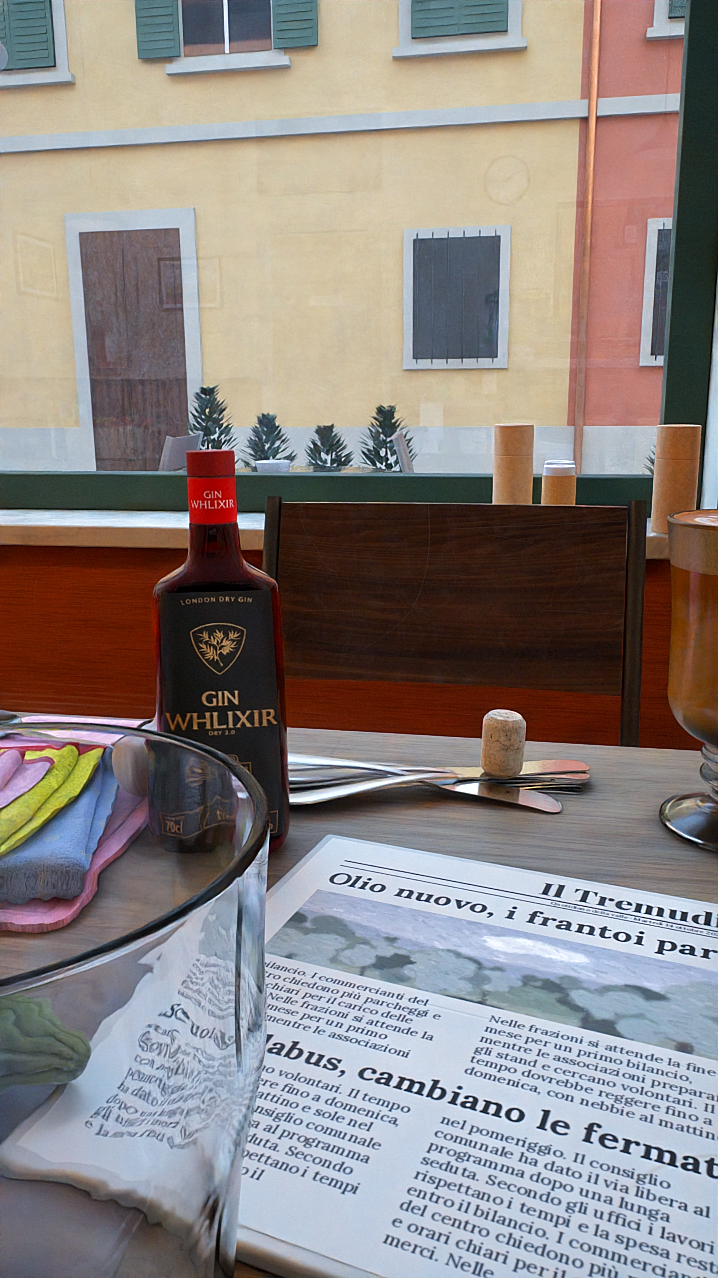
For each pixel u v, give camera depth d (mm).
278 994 325
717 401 1221
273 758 423
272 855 437
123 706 1415
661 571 1224
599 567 954
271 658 415
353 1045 299
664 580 1226
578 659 956
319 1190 245
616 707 1276
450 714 1322
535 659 967
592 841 447
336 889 393
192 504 406
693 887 405
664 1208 238
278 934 361
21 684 1439
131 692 1408
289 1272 225
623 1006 317
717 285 1257
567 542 965
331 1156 256
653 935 358
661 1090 279
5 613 1417
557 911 375
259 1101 276
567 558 964
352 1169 251
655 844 444
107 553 1363
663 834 454
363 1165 253
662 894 388
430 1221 235
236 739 418
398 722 1340
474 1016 313
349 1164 253
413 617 996
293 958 346
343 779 504
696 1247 228
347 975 335
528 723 1304
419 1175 249
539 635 967
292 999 322
